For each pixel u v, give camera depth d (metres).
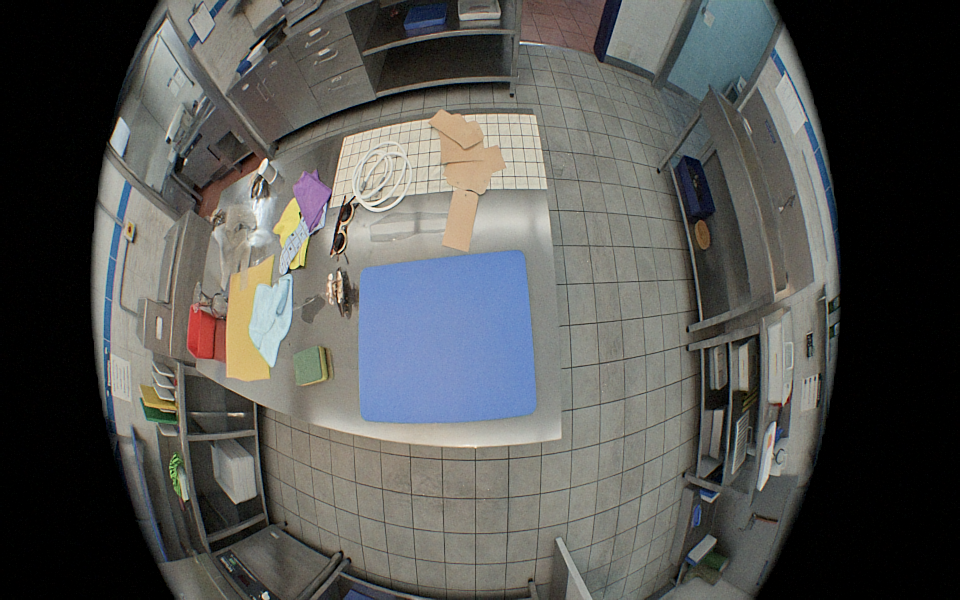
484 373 0.489
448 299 0.524
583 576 1.013
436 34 1.290
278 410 0.506
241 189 0.694
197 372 0.709
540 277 0.536
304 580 0.718
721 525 0.640
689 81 1.552
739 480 0.624
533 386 0.476
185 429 0.512
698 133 1.661
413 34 1.307
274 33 1.019
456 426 0.484
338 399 0.508
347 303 0.554
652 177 1.557
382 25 1.386
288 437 1.331
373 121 1.816
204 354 0.501
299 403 0.509
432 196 0.594
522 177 0.588
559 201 1.549
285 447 1.315
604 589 0.950
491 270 0.531
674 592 0.658
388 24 1.380
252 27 1.076
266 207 0.649
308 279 0.576
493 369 0.489
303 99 1.483
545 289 0.530
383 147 0.639
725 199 1.082
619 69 1.845
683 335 1.288
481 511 1.196
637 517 1.061
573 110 1.716
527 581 1.055
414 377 0.496
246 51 1.071
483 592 1.057
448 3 1.388
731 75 1.038
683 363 1.248
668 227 1.461
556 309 0.519
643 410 1.227
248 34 1.062
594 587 0.971
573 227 1.506
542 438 0.466
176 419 0.484
